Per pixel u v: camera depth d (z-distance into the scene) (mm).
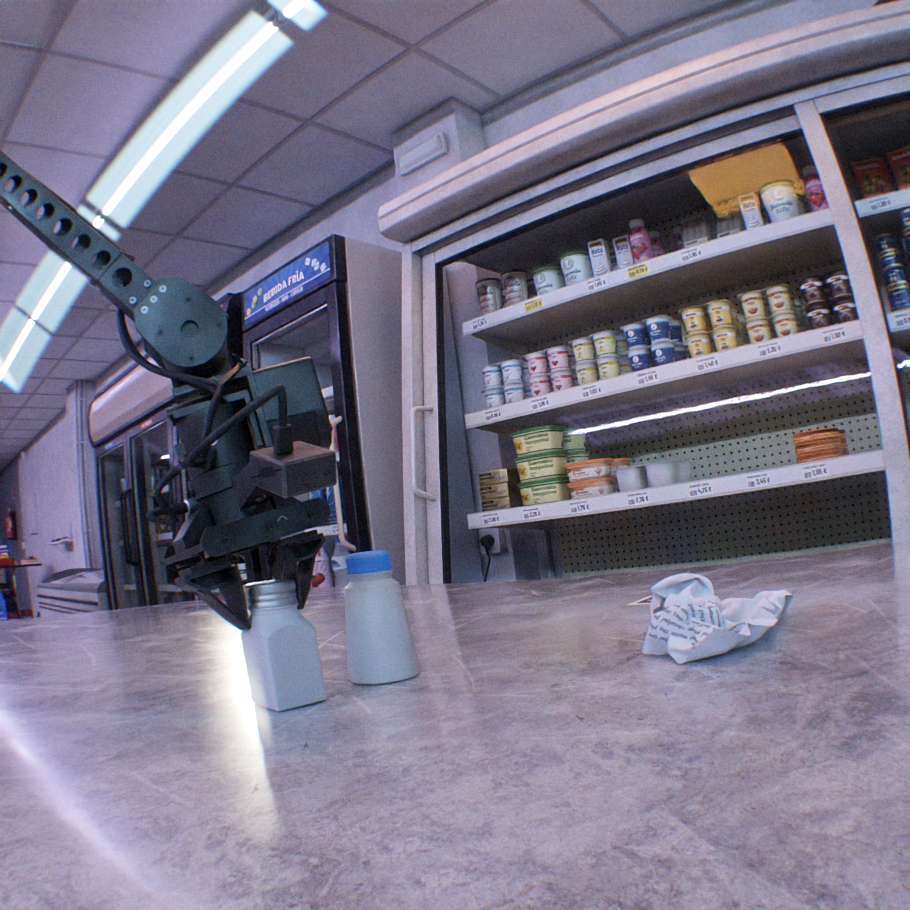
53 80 1677
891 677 309
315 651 483
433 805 265
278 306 2175
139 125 2143
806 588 668
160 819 245
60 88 1737
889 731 239
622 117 1335
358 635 537
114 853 203
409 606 1096
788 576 784
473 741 354
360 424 1977
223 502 468
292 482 404
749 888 154
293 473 404
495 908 172
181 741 375
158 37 1673
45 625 1110
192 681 573
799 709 305
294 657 469
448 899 181
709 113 1291
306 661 475
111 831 224
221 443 472
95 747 349
